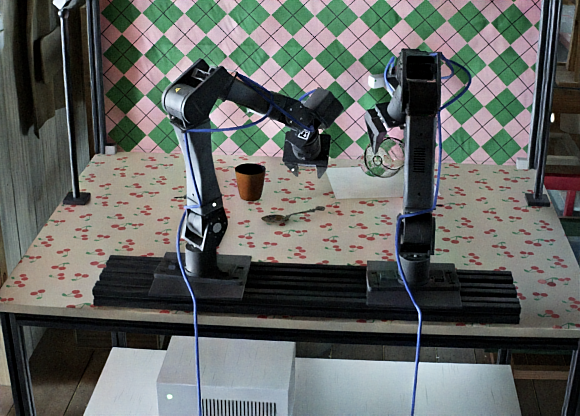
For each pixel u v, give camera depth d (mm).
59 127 3616
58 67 3339
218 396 2479
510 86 2633
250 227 2324
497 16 2557
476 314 1916
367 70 2644
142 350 2998
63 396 3141
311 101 2052
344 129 2718
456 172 2670
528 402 3139
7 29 2999
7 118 3052
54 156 3572
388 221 2365
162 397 2493
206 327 1959
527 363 3363
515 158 2717
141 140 2773
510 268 2138
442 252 2210
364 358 3397
